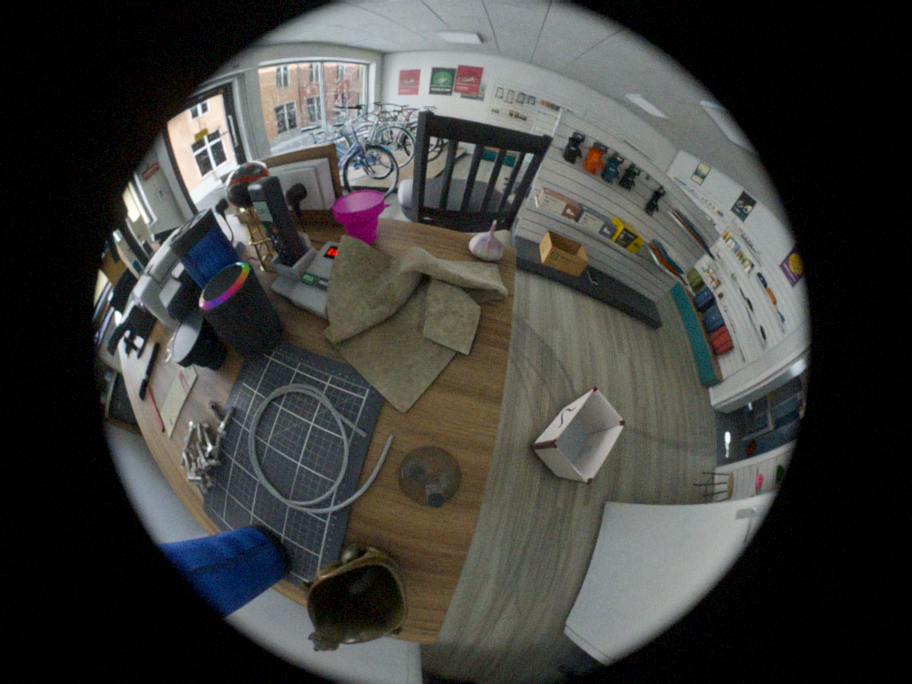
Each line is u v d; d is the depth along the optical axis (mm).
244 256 299
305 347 236
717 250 1353
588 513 881
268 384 201
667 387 1413
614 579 439
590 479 725
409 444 204
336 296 239
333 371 225
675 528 345
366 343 247
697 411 1328
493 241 318
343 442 191
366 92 2234
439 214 642
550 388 1266
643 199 1032
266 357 216
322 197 275
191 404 153
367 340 249
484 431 221
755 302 736
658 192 877
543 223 1623
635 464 1044
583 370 1363
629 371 1424
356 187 2166
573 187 1242
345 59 1080
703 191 1324
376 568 110
